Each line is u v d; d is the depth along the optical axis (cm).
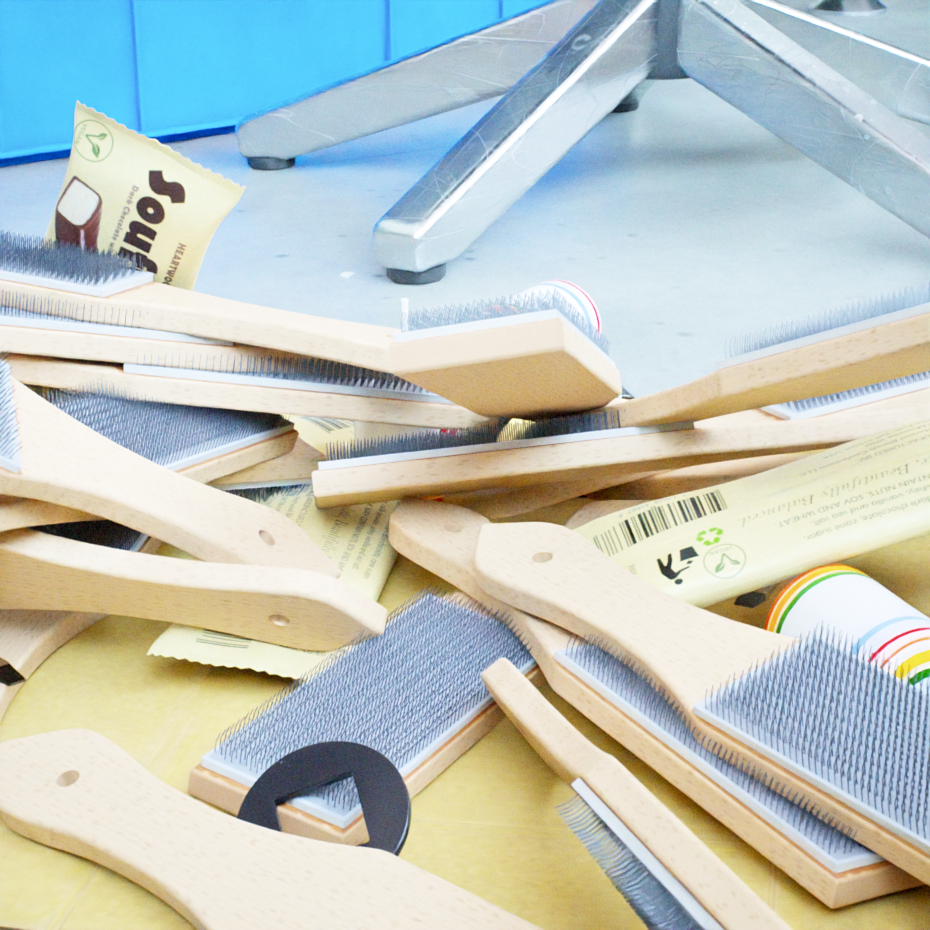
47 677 64.8
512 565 63.7
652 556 64.1
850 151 113.6
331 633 62.4
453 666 60.9
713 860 41.7
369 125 131.1
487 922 48.0
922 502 62.3
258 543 64.3
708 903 40.6
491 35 127.0
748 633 58.7
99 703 63.2
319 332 68.3
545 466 68.7
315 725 58.0
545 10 125.6
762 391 63.3
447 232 108.2
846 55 128.5
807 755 53.2
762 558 62.7
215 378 69.5
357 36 149.2
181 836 52.8
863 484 63.5
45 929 51.6
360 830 54.7
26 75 135.0
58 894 53.1
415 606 63.7
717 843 55.2
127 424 66.0
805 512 63.4
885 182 112.1
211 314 68.9
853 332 59.3
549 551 64.1
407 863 50.2
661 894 42.8
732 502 65.1
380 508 74.0
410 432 77.0
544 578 62.8
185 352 69.3
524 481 71.5
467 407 65.9
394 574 72.2
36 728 61.6
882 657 57.3
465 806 57.2
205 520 63.1
